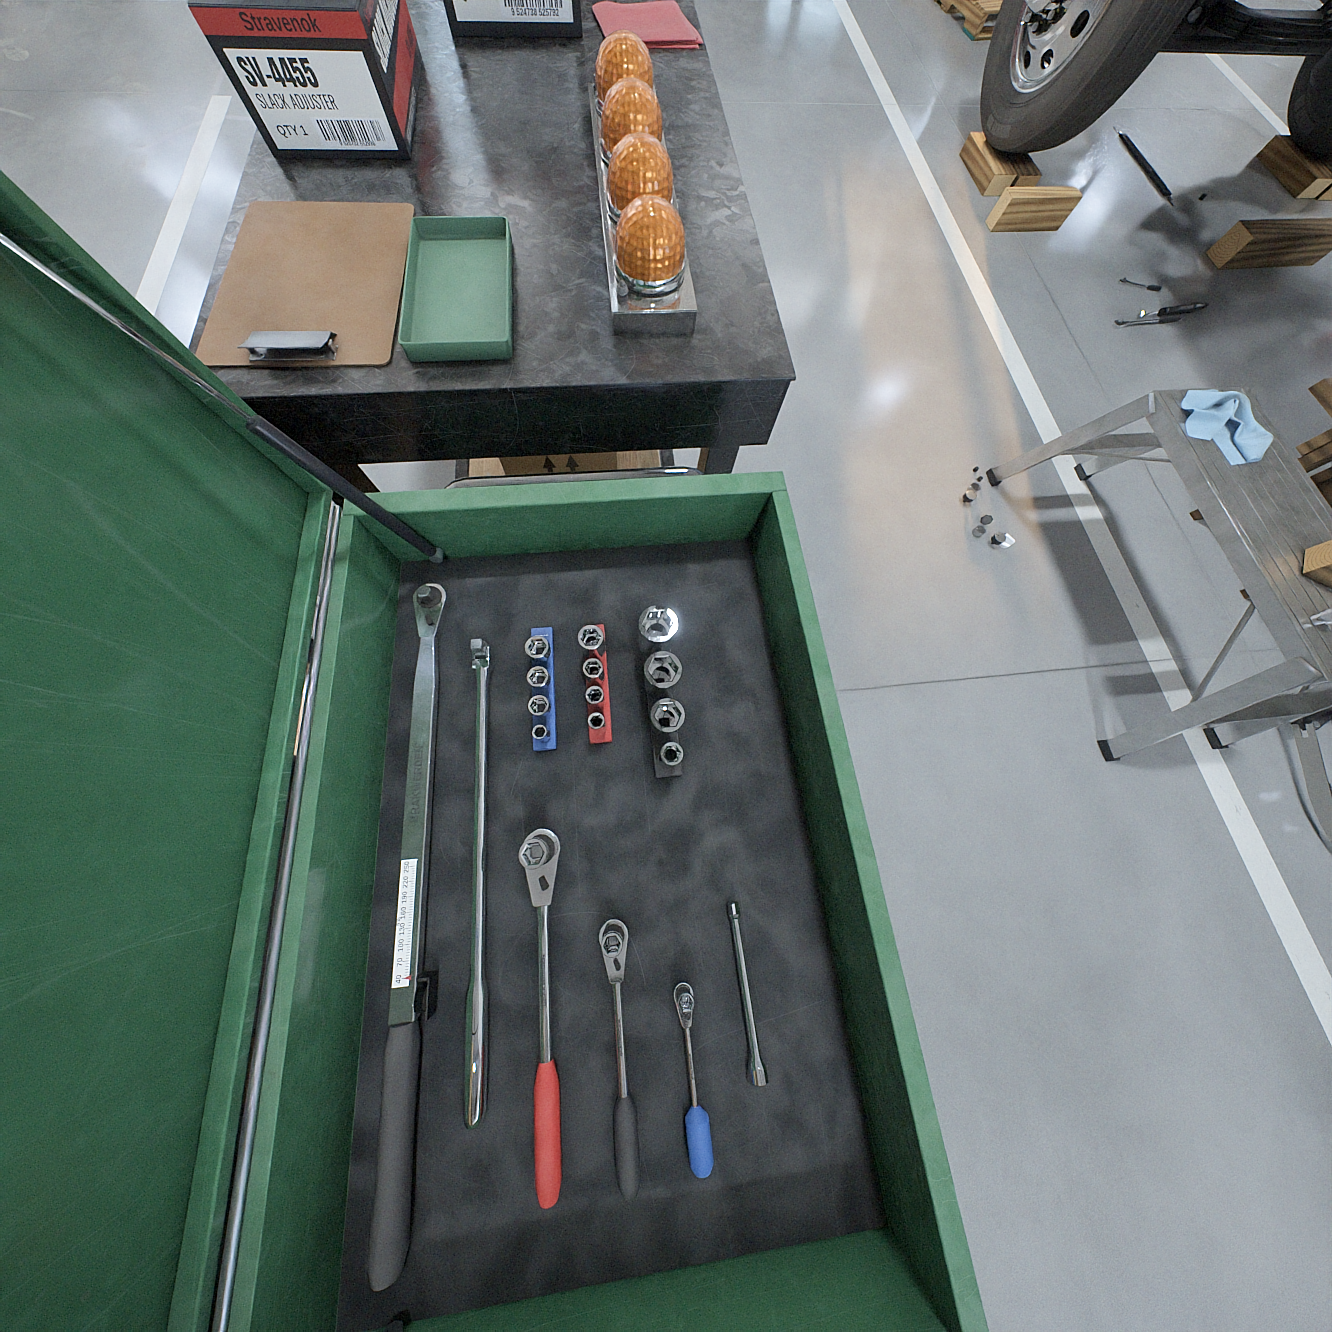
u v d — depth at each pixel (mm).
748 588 563
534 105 708
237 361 507
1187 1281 1020
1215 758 1425
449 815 461
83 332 269
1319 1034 1192
